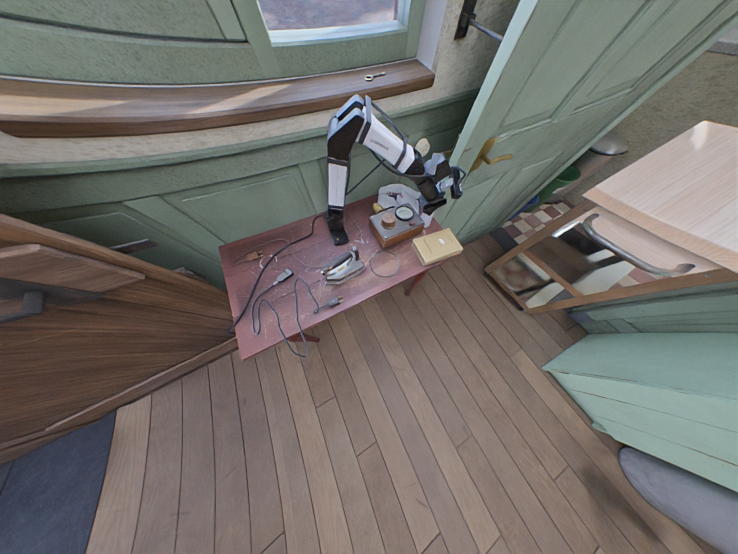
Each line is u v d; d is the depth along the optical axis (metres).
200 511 0.969
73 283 0.421
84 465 1.037
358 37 0.569
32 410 0.754
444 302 1.487
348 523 0.962
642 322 1.197
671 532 1.054
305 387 1.188
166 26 0.441
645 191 0.758
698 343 0.980
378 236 0.760
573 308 1.521
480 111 0.542
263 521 0.957
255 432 1.086
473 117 0.565
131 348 0.708
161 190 0.556
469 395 1.216
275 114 0.513
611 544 1.013
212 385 1.174
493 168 0.819
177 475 1.016
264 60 0.520
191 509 0.972
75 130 0.422
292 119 0.544
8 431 0.797
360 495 1.000
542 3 0.405
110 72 0.459
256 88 0.526
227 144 0.525
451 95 0.722
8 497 1.008
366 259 0.756
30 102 0.416
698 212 0.712
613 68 0.674
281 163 0.633
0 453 0.899
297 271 0.717
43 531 0.966
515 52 0.451
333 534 0.948
